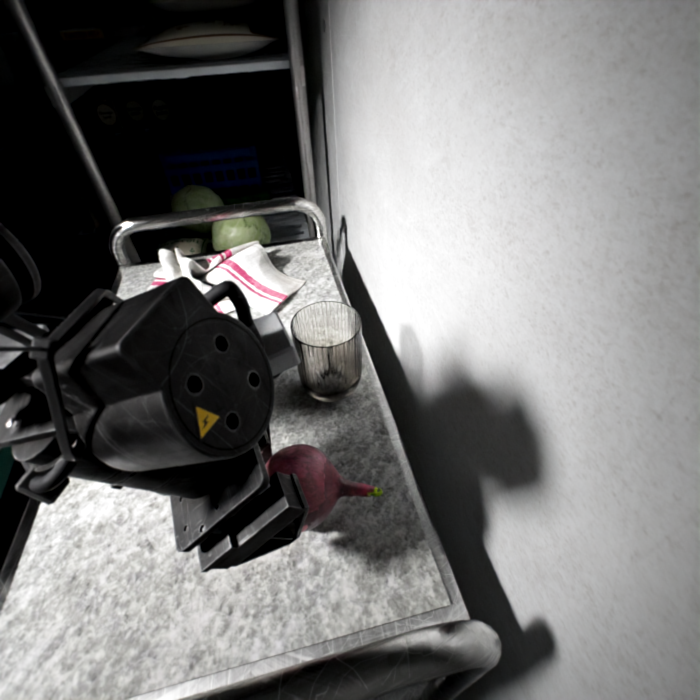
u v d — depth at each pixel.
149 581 0.330
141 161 2.447
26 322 0.246
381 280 0.601
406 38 0.356
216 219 0.699
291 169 2.023
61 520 0.370
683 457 0.162
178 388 0.139
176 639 0.299
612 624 0.223
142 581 0.330
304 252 0.720
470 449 0.379
